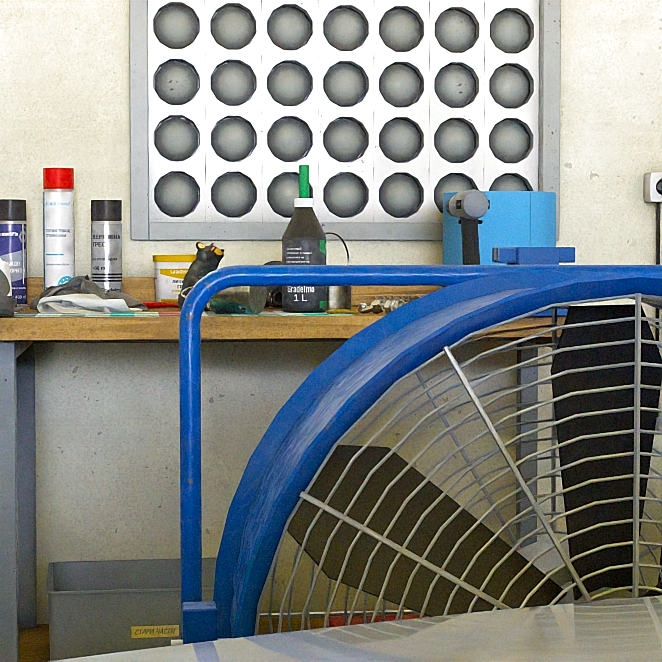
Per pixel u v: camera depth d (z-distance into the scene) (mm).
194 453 2019
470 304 1840
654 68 3765
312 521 1591
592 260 3771
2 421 3000
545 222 3457
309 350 3708
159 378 3673
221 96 3709
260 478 1898
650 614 442
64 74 3616
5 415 3000
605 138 3760
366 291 3681
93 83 3624
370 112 3727
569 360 1698
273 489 1767
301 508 1688
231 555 1902
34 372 3553
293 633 487
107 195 3640
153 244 3657
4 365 2995
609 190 3767
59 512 3662
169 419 3680
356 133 3739
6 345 2994
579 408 1709
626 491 1752
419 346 1585
